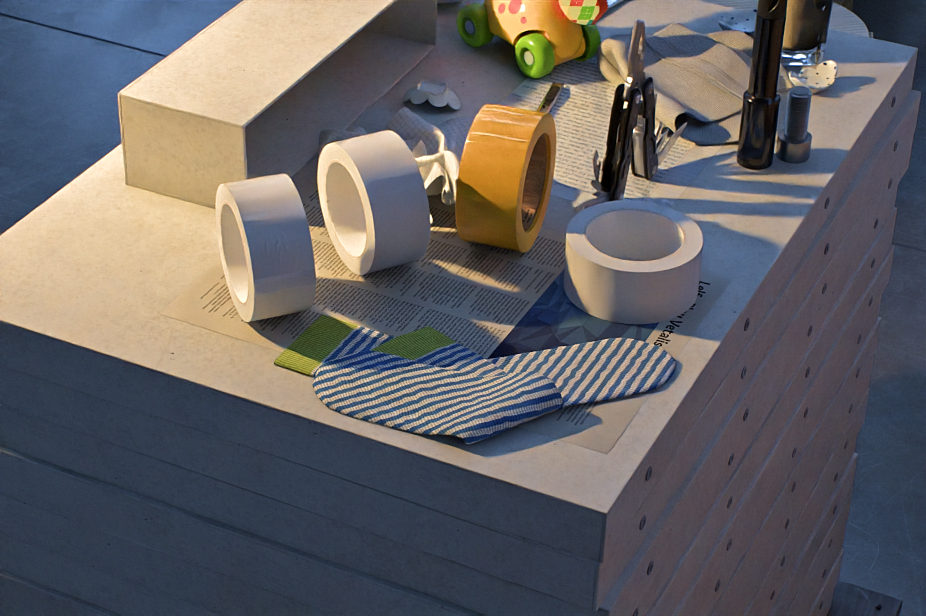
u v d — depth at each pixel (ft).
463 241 5.331
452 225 5.399
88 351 4.895
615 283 4.956
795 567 6.752
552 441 4.606
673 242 5.154
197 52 5.605
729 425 5.190
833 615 7.658
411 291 5.123
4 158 11.326
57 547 5.371
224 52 5.608
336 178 5.211
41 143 11.480
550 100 5.976
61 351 4.939
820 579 7.263
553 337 4.959
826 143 5.824
